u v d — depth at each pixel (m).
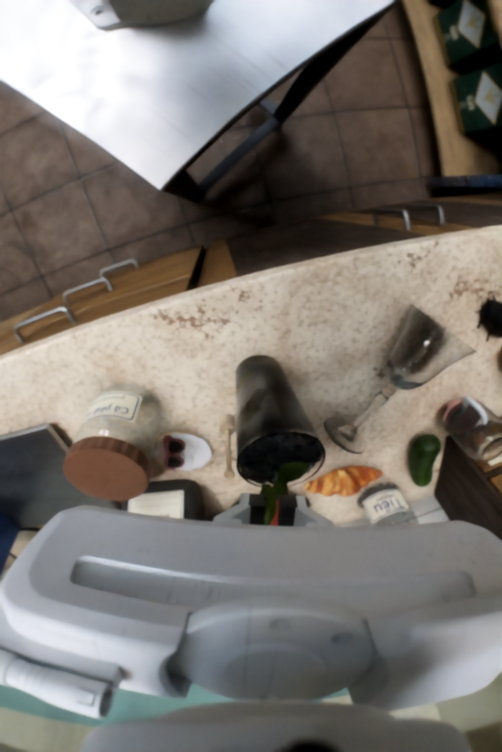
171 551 0.108
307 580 0.096
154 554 0.105
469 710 0.250
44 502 0.458
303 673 0.068
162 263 0.801
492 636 0.059
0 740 0.252
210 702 0.356
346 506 0.586
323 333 0.375
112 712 0.340
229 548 0.113
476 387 0.457
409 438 0.498
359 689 0.069
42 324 0.553
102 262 1.072
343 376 0.413
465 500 0.475
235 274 0.442
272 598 0.073
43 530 0.108
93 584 0.086
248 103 0.268
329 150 0.944
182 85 0.249
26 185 0.873
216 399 0.410
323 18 0.213
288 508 0.164
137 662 0.063
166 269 0.675
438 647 0.060
